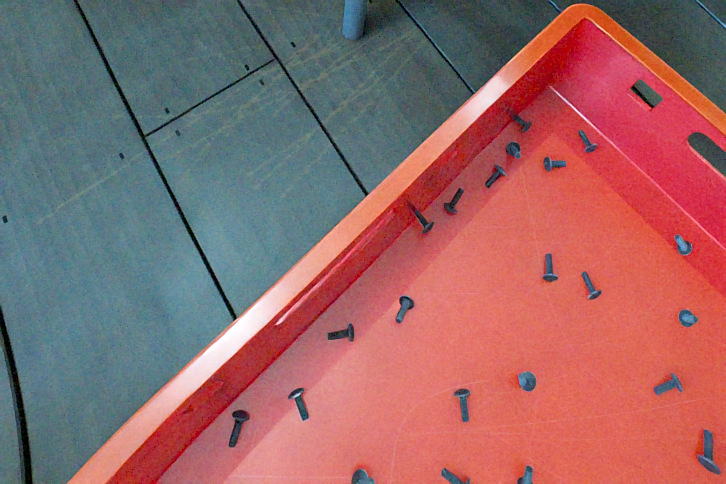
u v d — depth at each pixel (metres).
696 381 0.458
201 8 0.611
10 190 0.503
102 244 0.486
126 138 0.535
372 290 0.478
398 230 0.485
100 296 0.465
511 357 0.459
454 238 0.504
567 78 0.557
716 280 0.499
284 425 0.425
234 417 0.415
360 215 0.391
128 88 0.560
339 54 0.594
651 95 0.594
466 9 0.634
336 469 0.414
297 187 0.521
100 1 0.608
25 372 0.437
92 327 0.453
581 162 0.547
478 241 0.504
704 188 0.492
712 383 0.458
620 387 0.452
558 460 0.425
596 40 0.495
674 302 0.488
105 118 0.543
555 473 0.421
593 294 0.476
